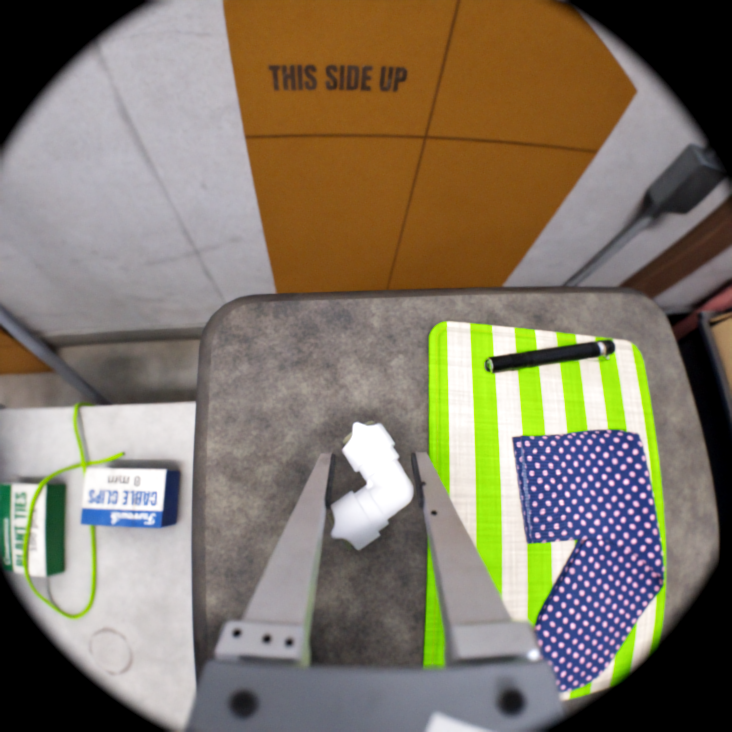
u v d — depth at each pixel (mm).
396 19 304
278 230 559
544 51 332
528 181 502
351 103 384
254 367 285
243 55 323
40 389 909
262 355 289
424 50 334
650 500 250
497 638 90
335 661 223
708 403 416
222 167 475
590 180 537
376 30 313
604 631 231
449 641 92
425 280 718
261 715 66
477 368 297
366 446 169
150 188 492
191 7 280
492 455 274
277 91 363
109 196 493
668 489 276
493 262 680
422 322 309
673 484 278
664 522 267
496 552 251
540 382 297
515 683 70
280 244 589
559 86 369
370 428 173
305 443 269
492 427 281
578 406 292
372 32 315
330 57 335
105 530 410
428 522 140
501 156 461
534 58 340
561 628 231
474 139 435
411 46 330
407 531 254
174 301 805
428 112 399
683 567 255
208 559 238
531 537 252
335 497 258
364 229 574
